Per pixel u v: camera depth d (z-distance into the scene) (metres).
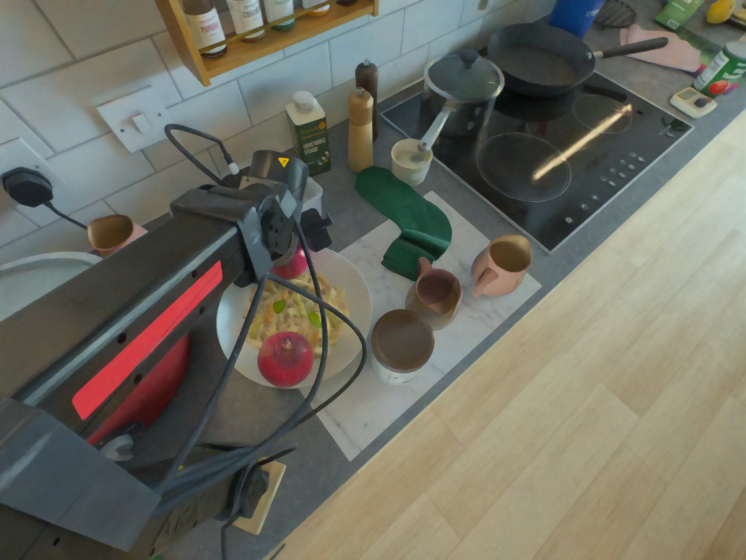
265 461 0.401
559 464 1.319
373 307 0.615
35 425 0.114
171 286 0.199
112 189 0.601
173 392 0.510
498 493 1.270
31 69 0.432
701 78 0.896
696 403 1.436
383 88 0.857
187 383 0.548
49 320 0.160
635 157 0.799
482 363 1.491
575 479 1.297
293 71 0.666
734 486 1.299
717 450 1.355
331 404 0.538
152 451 0.503
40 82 0.446
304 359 0.476
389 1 0.695
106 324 0.163
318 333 0.546
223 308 0.560
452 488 1.274
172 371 0.495
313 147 0.687
